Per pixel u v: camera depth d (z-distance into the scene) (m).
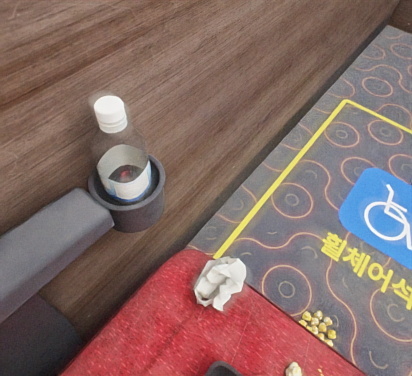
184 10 0.480
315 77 1.306
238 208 1.189
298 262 1.080
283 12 0.756
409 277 1.077
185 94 0.598
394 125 1.532
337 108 1.575
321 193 1.259
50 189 0.447
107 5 0.371
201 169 0.842
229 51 0.648
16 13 0.300
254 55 0.749
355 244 1.137
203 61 0.590
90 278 0.666
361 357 0.921
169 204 0.793
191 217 0.971
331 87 1.674
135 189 0.461
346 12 1.184
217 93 0.697
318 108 1.566
